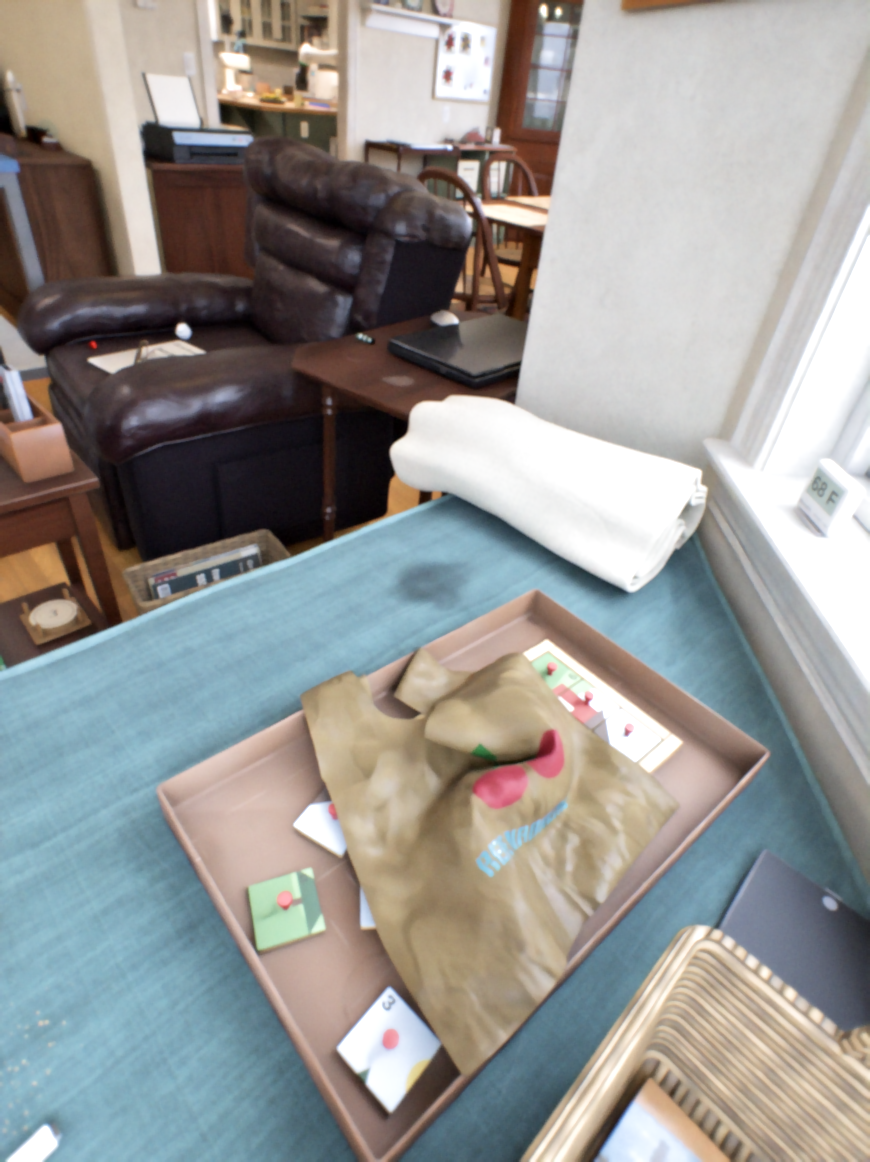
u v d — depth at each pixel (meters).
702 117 0.888
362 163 1.557
